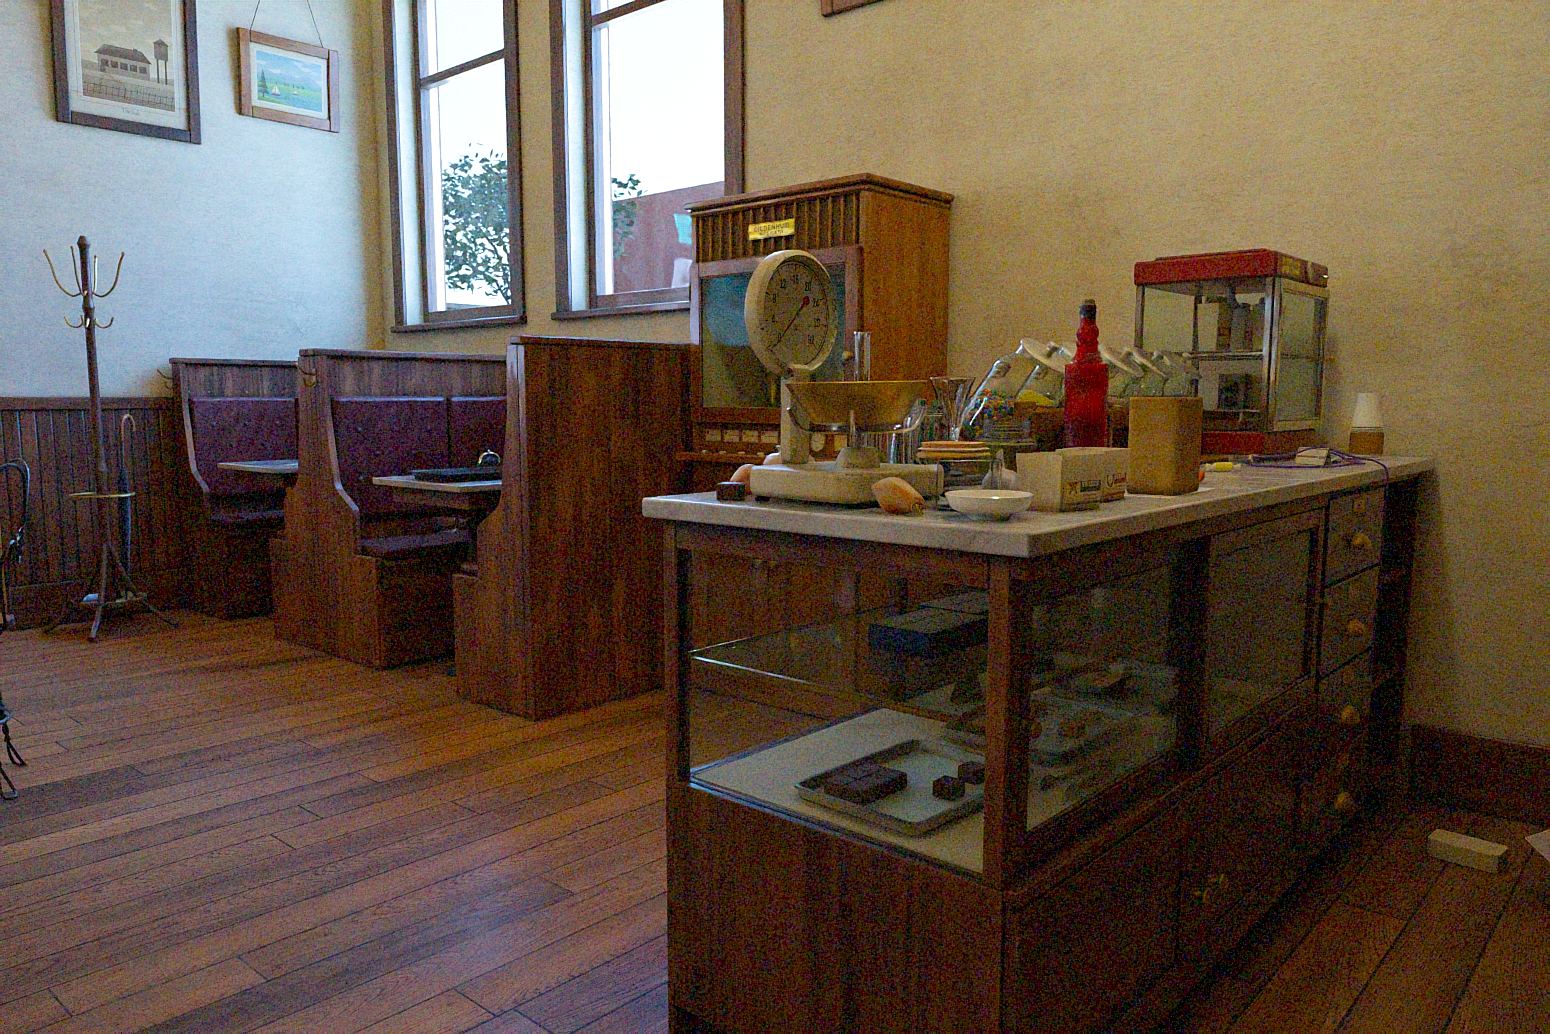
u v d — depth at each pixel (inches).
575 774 120.70
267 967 79.73
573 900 90.37
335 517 171.51
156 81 205.33
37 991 76.51
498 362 196.94
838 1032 59.29
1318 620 85.13
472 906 89.31
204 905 89.50
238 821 107.30
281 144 224.30
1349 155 112.59
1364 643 95.66
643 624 153.14
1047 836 55.18
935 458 58.03
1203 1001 75.19
